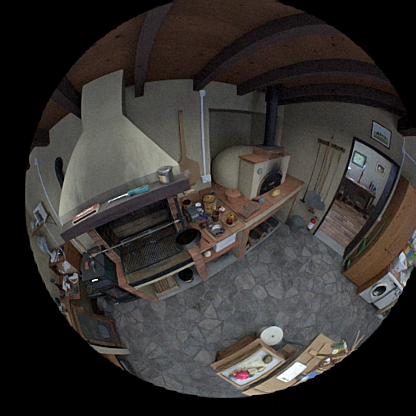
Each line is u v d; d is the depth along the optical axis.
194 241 1.022
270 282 1.519
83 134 0.359
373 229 0.961
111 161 0.491
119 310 0.821
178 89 0.852
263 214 1.554
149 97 0.743
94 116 0.369
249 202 1.590
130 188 0.564
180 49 0.360
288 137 2.026
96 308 0.542
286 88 1.124
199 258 1.169
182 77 0.768
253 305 1.244
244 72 0.816
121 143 0.524
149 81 0.637
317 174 1.810
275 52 0.426
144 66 0.329
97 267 0.661
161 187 0.593
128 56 0.210
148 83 0.650
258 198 1.661
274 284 1.481
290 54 0.402
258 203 1.574
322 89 0.757
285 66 0.599
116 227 0.994
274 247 2.048
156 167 0.626
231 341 0.795
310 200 1.982
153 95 0.754
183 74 0.718
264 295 1.355
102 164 0.459
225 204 1.573
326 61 0.285
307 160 1.889
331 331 0.485
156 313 1.020
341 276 1.261
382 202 0.804
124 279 0.736
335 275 1.327
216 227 1.314
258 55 0.505
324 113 1.251
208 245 1.129
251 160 1.363
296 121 1.744
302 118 1.623
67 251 0.464
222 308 1.225
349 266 1.179
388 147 0.477
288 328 0.842
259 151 1.506
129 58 0.234
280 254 1.916
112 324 0.493
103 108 0.390
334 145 1.342
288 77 0.665
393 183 0.531
